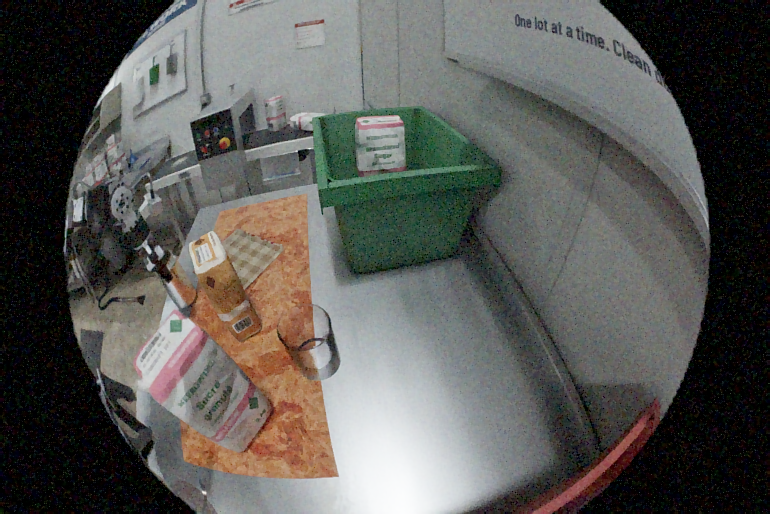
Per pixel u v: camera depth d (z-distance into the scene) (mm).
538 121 375
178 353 216
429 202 510
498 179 484
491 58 410
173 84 1369
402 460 327
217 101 1385
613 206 266
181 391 203
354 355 464
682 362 118
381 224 519
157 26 830
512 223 518
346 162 792
